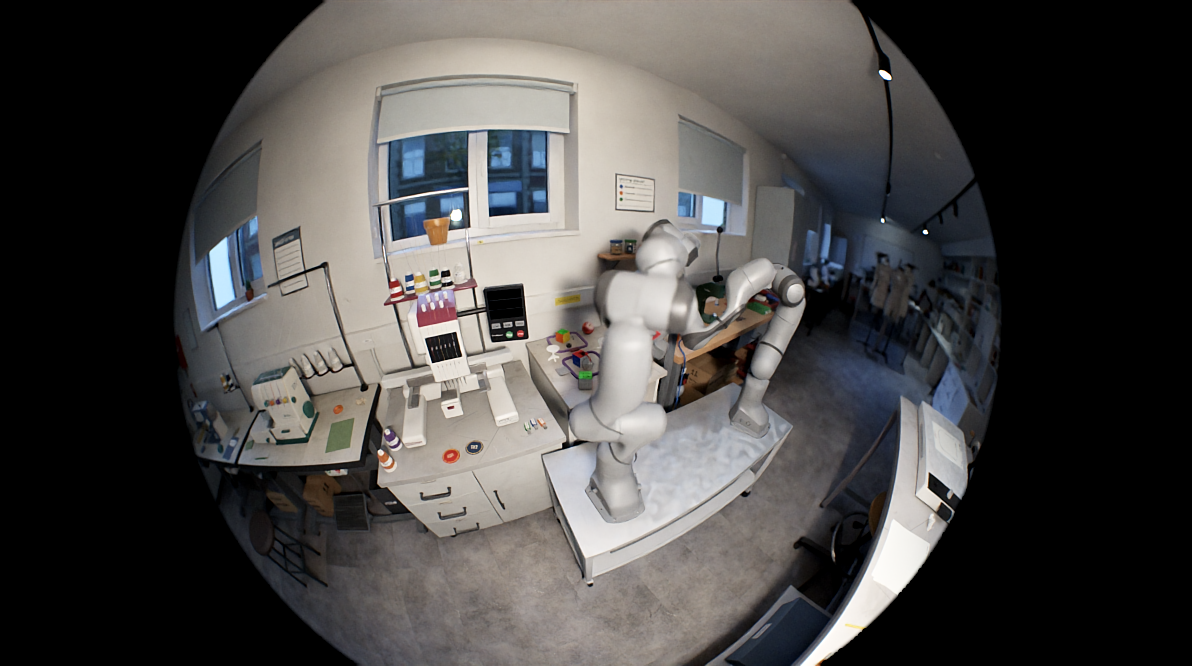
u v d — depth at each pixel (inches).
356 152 26.28
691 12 18.21
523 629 19.94
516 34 27.75
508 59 31.71
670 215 65.51
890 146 23.28
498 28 24.40
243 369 18.21
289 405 20.65
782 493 42.41
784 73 26.88
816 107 33.90
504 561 34.05
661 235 21.02
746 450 32.81
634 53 36.87
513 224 53.99
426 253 40.52
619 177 54.07
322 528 22.77
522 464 35.49
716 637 14.47
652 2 17.63
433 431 34.79
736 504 43.69
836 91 21.31
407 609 16.23
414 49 21.03
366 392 37.64
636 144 52.84
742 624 15.25
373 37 11.68
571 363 48.11
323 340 33.32
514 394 45.23
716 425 38.97
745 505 42.74
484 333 52.81
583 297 59.47
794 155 81.19
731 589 24.24
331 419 28.70
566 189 56.16
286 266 24.55
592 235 56.87
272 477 13.13
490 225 51.58
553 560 35.54
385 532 31.95
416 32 16.98
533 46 32.03
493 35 26.47
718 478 29.11
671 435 38.05
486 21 21.16
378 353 41.84
